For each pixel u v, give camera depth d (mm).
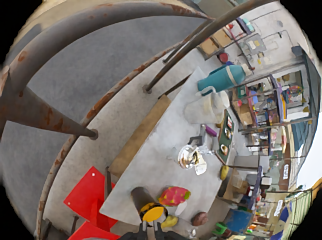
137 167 303
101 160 693
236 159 1843
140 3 80
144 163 316
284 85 2251
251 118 1855
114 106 809
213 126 547
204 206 442
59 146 523
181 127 417
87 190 569
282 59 985
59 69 538
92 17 50
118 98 834
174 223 281
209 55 1694
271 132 1610
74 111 626
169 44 1303
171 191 293
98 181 636
